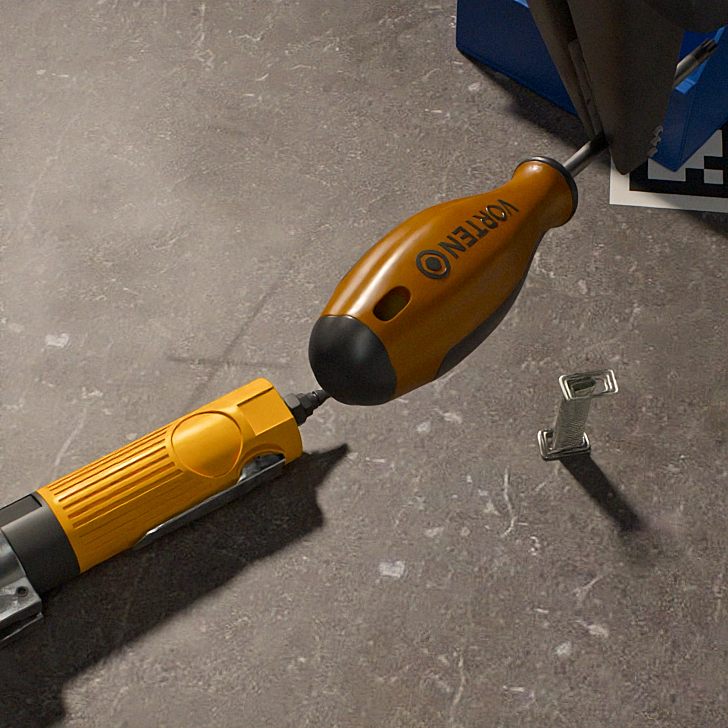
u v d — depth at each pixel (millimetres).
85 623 655
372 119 818
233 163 799
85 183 788
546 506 693
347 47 847
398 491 695
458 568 675
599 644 657
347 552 677
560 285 762
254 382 681
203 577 669
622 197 794
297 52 844
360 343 333
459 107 825
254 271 761
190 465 655
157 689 640
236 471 668
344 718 635
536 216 377
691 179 801
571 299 757
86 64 834
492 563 677
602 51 351
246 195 787
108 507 641
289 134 811
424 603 665
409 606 664
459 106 825
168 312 746
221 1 864
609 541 684
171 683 642
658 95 375
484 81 836
